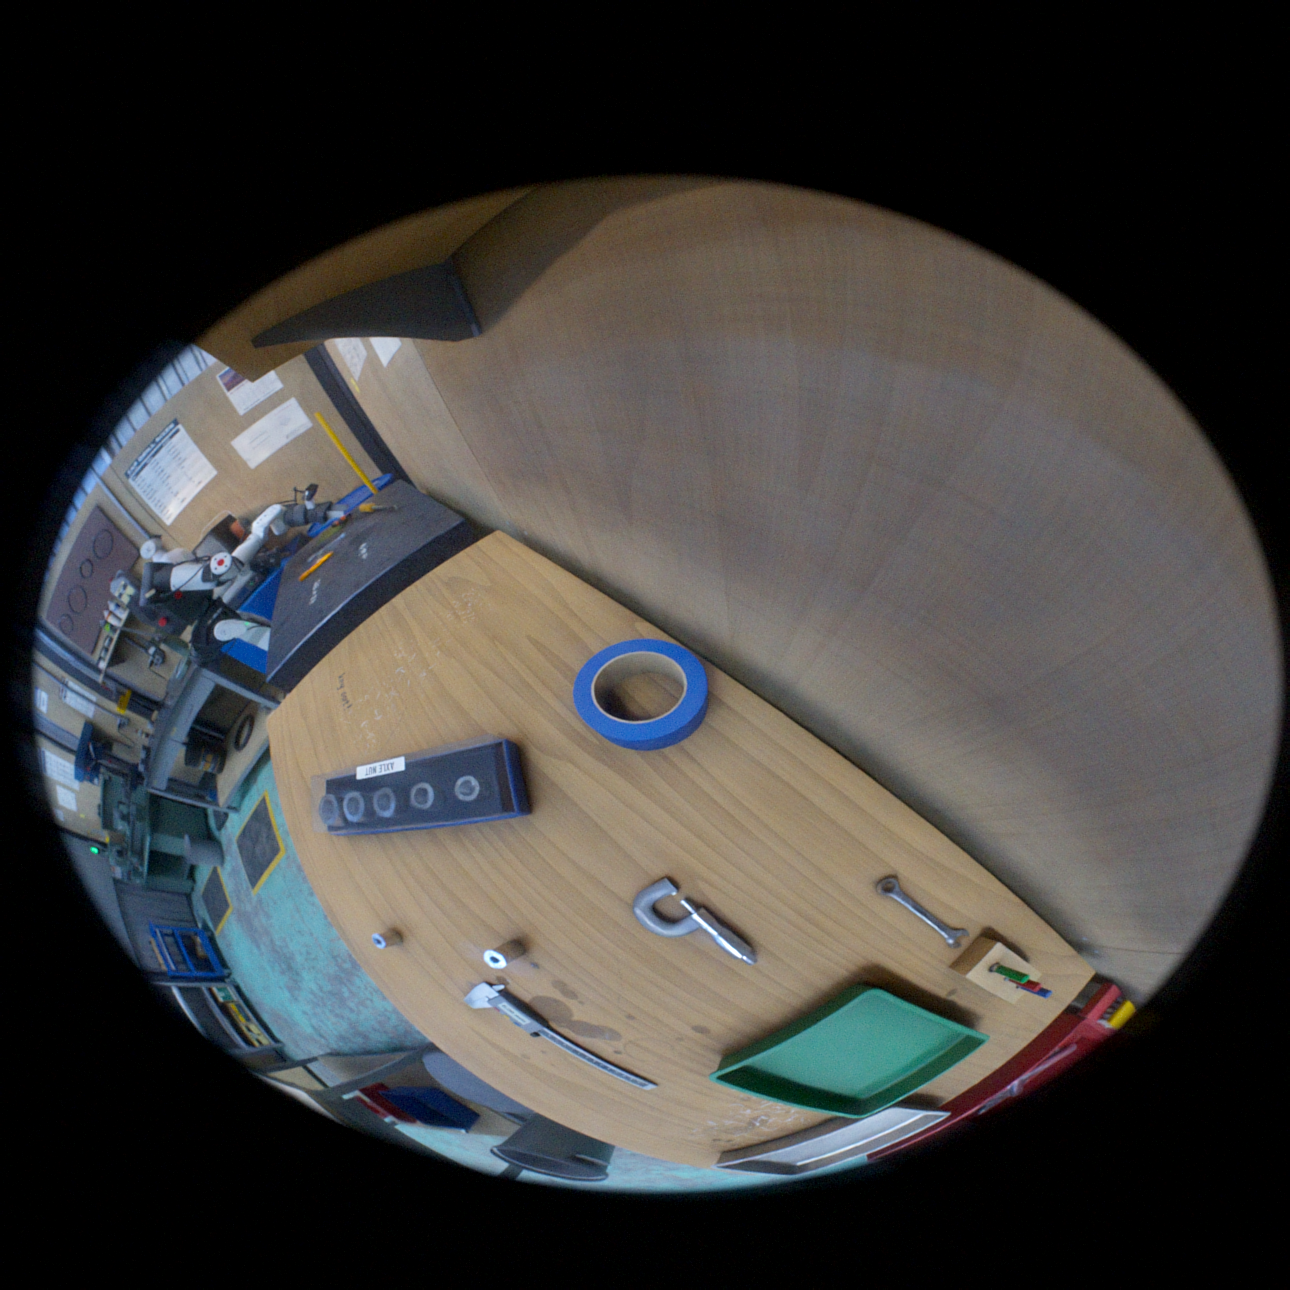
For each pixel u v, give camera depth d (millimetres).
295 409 585
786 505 157
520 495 408
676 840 278
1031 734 126
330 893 258
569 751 332
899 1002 128
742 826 278
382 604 587
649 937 233
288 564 785
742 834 274
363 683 420
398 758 293
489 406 238
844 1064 103
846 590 177
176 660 837
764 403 106
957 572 112
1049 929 130
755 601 256
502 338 126
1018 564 84
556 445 243
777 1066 120
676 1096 102
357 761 354
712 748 317
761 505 169
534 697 368
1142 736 56
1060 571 69
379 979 193
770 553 200
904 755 253
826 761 296
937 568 120
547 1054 149
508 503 472
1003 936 154
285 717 418
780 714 325
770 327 62
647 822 290
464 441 362
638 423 165
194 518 536
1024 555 79
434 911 253
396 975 200
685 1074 128
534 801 310
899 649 179
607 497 272
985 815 203
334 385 630
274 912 862
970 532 93
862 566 155
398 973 203
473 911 254
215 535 580
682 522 235
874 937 200
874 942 197
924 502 99
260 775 1383
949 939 173
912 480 95
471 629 434
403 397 338
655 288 57
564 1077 124
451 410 292
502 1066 128
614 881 264
